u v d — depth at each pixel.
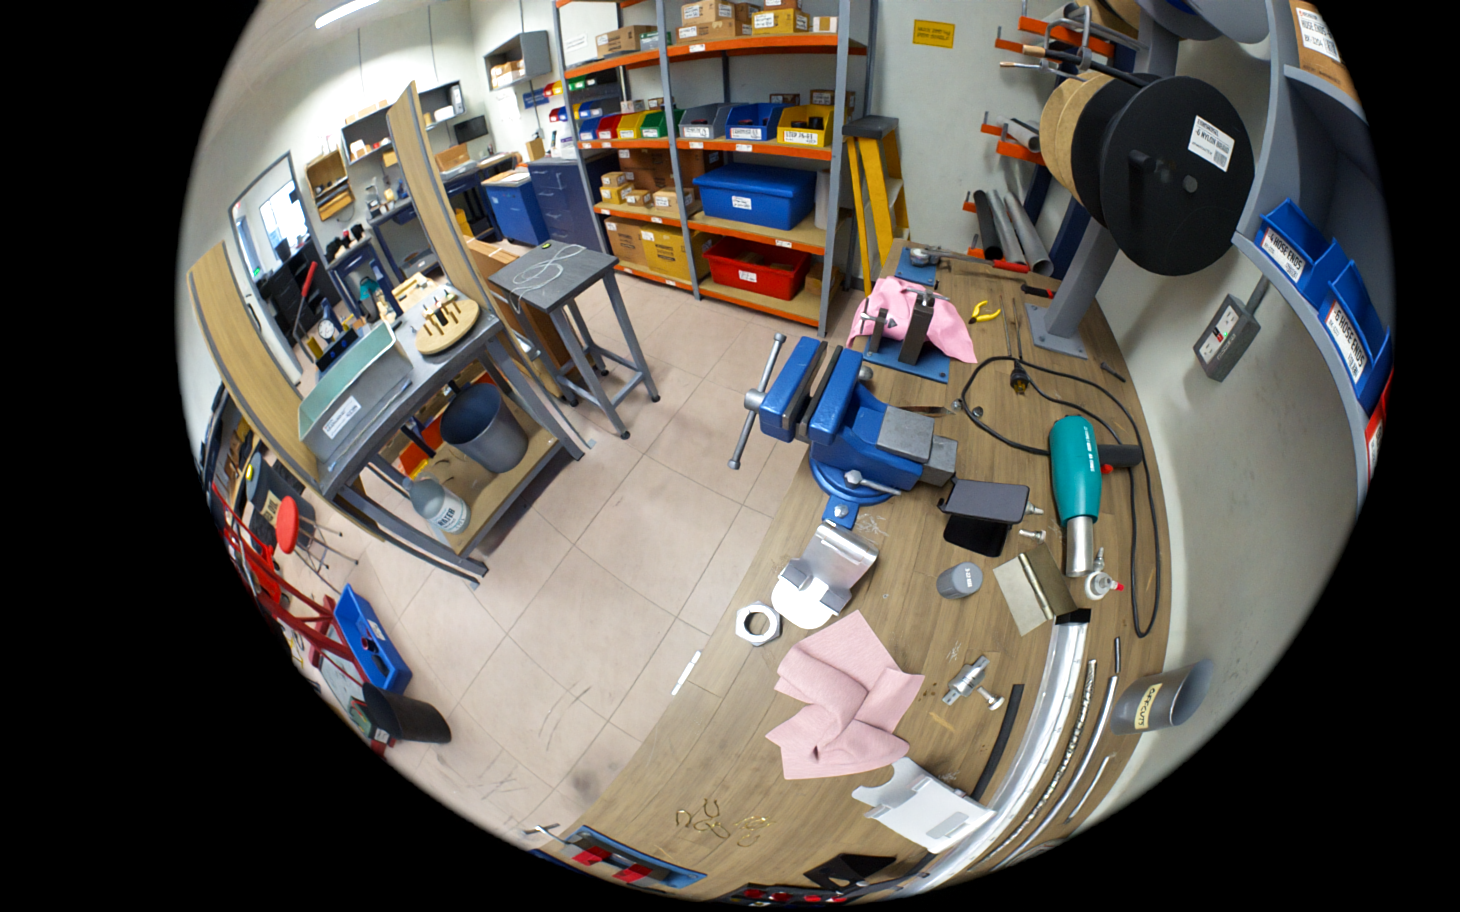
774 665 0.241
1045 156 0.610
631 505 1.153
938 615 0.274
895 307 0.700
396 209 1.861
